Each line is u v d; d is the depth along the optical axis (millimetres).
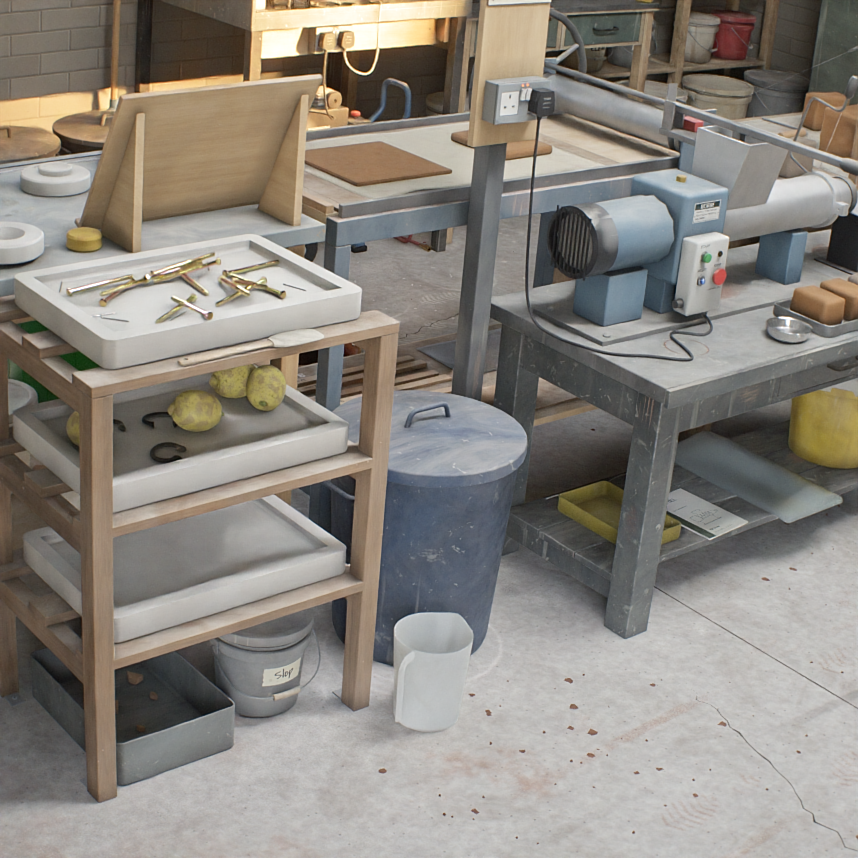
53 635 2919
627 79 7308
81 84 5589
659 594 3809
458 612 3403
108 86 5662
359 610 3179
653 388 3342
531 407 3787
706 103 6829
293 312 2850
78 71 5562
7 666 3173
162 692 3265
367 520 3097
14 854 2764
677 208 3555
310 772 3075
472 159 3867
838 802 3107
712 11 7363
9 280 2925
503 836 2946
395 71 6456
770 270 3965
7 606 3122
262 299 2905
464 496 3263
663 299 3661
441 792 3054
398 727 3237
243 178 3342
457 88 5708
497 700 3354
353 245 5862
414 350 4339
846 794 3133
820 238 4378
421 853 2883
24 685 3243
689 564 3954
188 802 2955
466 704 3332
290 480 2935
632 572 3550
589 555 3681
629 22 6214
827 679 3519
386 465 3074
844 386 4095
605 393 3518
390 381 3002
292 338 2821
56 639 2912
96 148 5109
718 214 3620
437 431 3351
